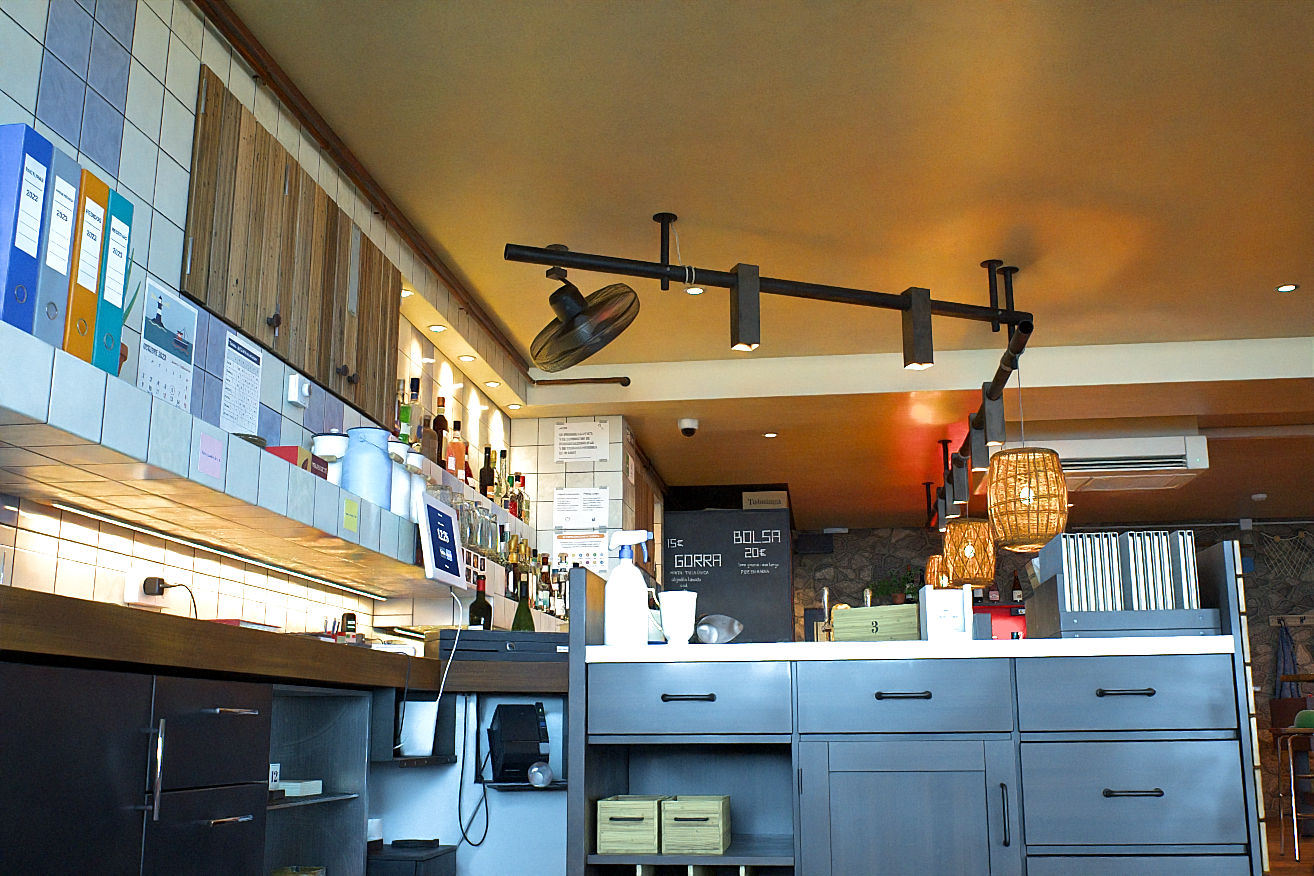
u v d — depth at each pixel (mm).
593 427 6671
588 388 6449
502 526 5674
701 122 3871
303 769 3340
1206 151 4062
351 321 4031
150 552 3079
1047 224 4666
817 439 7945
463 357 5600
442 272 5038
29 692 1853
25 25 2390
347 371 3893
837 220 4629
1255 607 10940
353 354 4039
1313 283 5289
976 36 3383
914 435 7847
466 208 4506
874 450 8270
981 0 3212
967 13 3272
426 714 3612
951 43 3418
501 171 4207
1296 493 9911
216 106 3145
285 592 3852
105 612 2026
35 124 2416
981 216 4593
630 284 5293
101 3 2656
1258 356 6044
